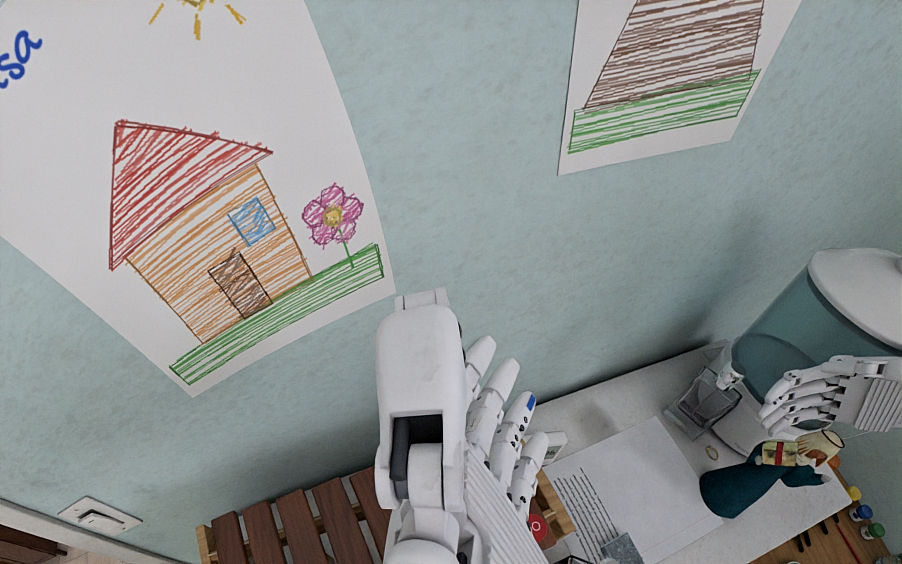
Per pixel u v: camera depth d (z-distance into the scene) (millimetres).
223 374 281
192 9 51
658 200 98
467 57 63
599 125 72
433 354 53
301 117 104
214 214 153
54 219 132
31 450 313
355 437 409
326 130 110
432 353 53
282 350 267
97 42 57
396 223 165
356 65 77
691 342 235
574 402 329
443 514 61
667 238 123
